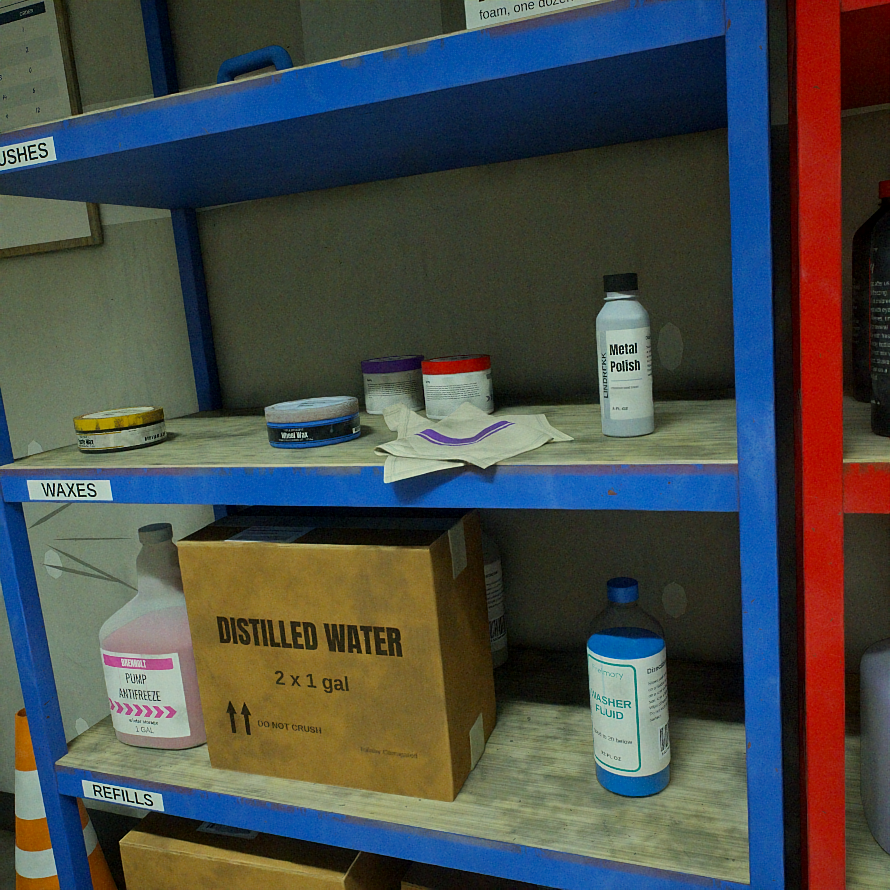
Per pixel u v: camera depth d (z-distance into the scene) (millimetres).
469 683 977
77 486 974
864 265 876
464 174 1198
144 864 1101
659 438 816
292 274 1333
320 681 954
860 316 891
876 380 729
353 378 1330
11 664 1767
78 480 971
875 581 1102
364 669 930
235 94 798
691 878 784
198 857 1067
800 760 1154
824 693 701
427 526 945
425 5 1170
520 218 1180
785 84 1026
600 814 880
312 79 766
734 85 636
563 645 1286
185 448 1025
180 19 1317
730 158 647
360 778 961
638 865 803
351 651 930
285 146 913
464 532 976
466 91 738
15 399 1611
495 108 819
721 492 704
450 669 919
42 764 1089
